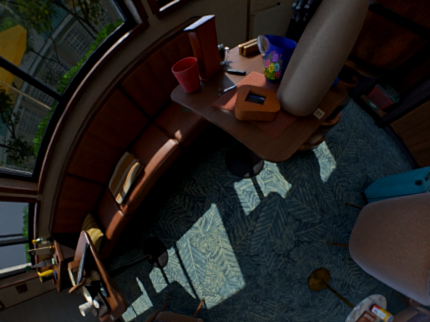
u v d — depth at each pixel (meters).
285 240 0.912
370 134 0.648
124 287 1.337
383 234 0.329
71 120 0.348
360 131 0.684
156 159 0.673
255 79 0.264
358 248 0.486
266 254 0.947
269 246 0.942
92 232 0.708
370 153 0.669
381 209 0.384
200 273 1.073
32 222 0.447
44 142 0.313
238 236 1.000
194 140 0.751
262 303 0.940
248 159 0.928
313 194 0.855
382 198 0.511
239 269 0.995
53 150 0.349
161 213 1.163
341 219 0.785
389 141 0.570
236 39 0.494
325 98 0.215
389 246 0.281
